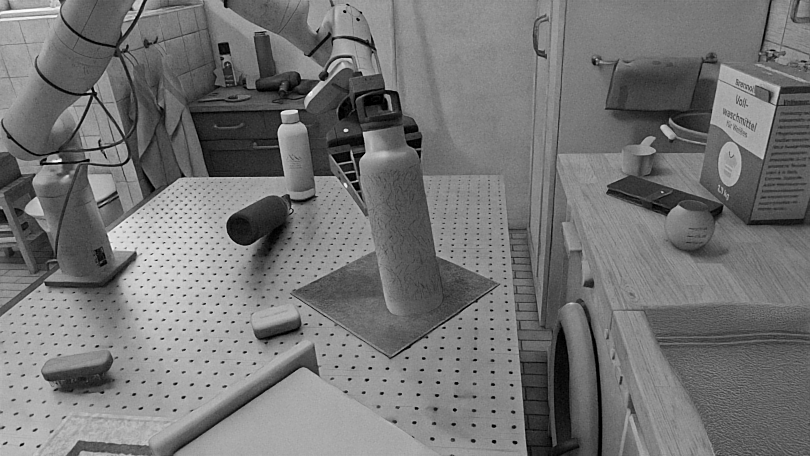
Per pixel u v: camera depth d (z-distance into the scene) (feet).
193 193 4.768
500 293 3.156
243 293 3.285
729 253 2.733
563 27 5.335
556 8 5.466
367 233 3.917
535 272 7.648
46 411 2.459
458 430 2.266
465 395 2.444
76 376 2.580
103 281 3.428
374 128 2.041
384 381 2.569
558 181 6.060
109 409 2.458
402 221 2.074
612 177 3.697
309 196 4.489
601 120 5.704
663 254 2.757
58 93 2.814
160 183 6.831
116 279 3.502
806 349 2.046
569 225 4.108
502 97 8.499
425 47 8.278
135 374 2.668
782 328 2.162
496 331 2.844
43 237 9.156
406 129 2.421
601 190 3.511
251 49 8.565
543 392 5.982
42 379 2.658
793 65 4.183
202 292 3.316
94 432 2.318
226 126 7.764
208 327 2.992
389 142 2.049
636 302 2.401
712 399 1.845
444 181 4.729
